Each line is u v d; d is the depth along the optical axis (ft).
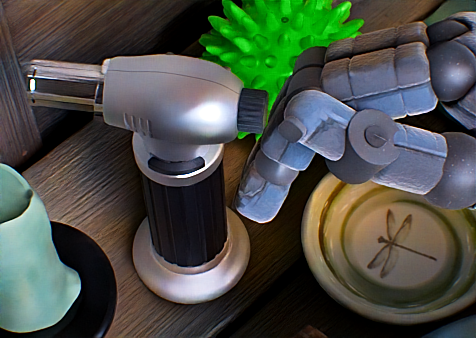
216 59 2.044
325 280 1.910
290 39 1.943
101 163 2.130
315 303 1.974
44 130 2.234
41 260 1.223
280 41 1.919
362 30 2.271
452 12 2.262
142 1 2.213
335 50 1.288
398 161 1.175
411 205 2.033
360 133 1.167
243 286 1.994
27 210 1.160
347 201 2.031
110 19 2.177
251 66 1.947
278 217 2.062
